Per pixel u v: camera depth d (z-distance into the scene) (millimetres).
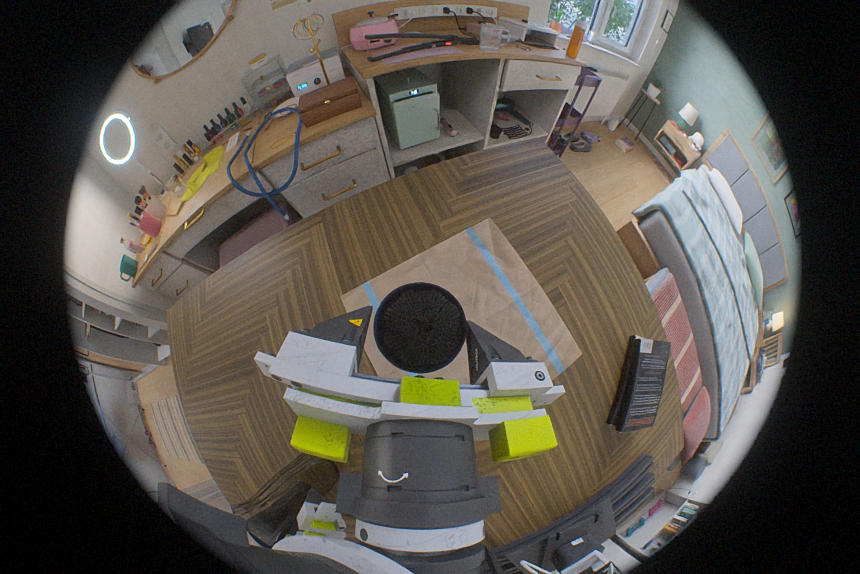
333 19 409
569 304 340
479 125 855
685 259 575
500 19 543
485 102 725
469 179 432
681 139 978
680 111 868
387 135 882
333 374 96
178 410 716
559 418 273
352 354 111
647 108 1317
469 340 175
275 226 702
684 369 462
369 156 650
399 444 72
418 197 417
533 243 381
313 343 109
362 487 60
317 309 346
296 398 80
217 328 327
